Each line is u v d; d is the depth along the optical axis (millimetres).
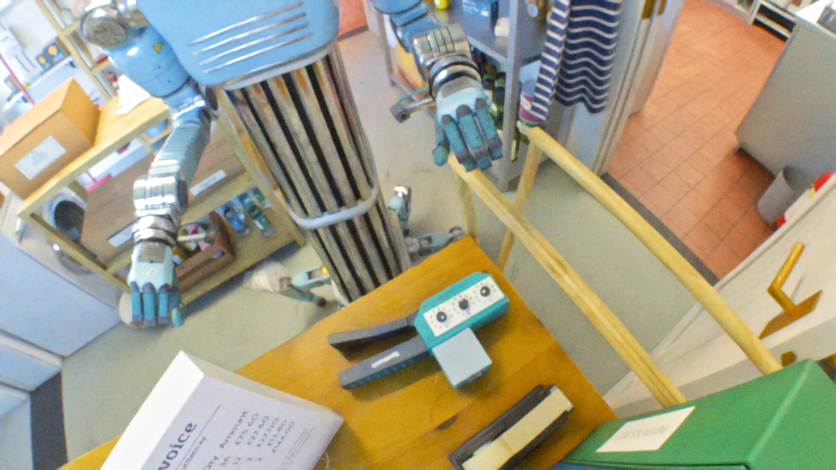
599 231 1579
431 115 2129
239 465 254
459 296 478
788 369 132
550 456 389
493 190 408
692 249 1469
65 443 1160
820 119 1204
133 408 1275
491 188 410
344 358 486
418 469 397
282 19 458
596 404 416
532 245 369
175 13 392
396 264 1118
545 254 358
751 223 1501
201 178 1202
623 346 298
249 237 1628
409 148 1985
